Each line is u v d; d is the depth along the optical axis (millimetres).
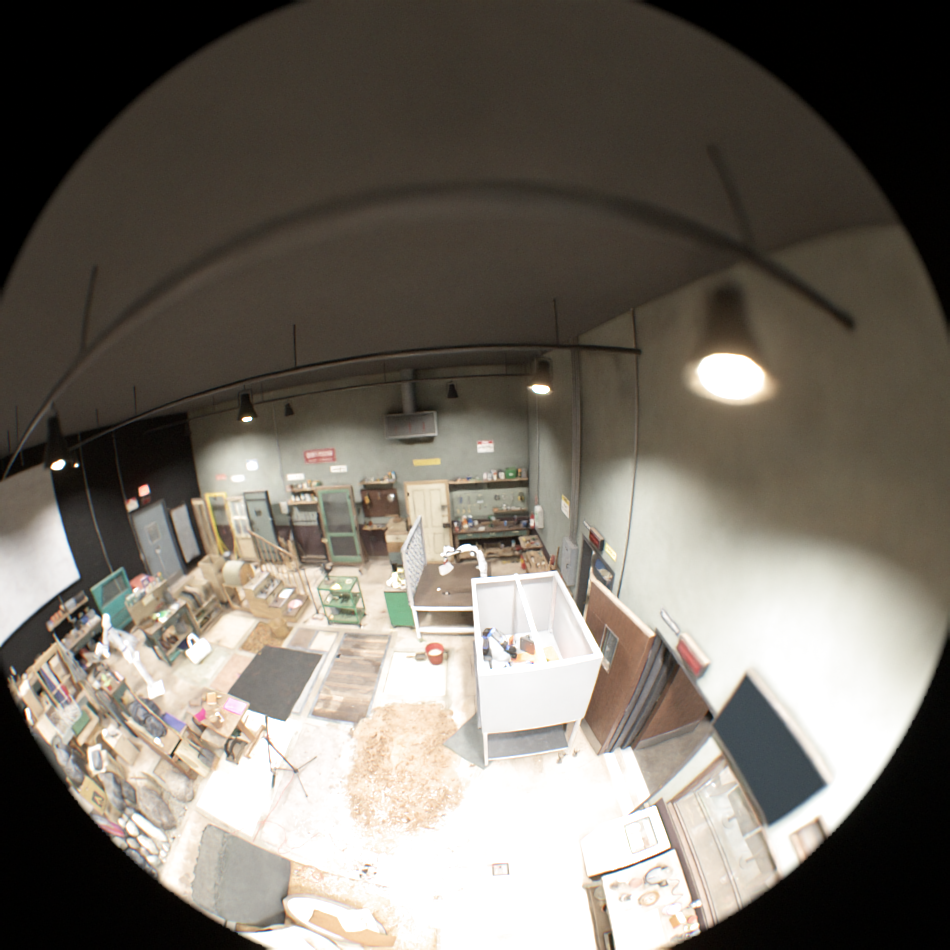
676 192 560
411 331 2888
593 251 1163
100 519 3357
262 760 2177
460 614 5461
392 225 926
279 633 4583
